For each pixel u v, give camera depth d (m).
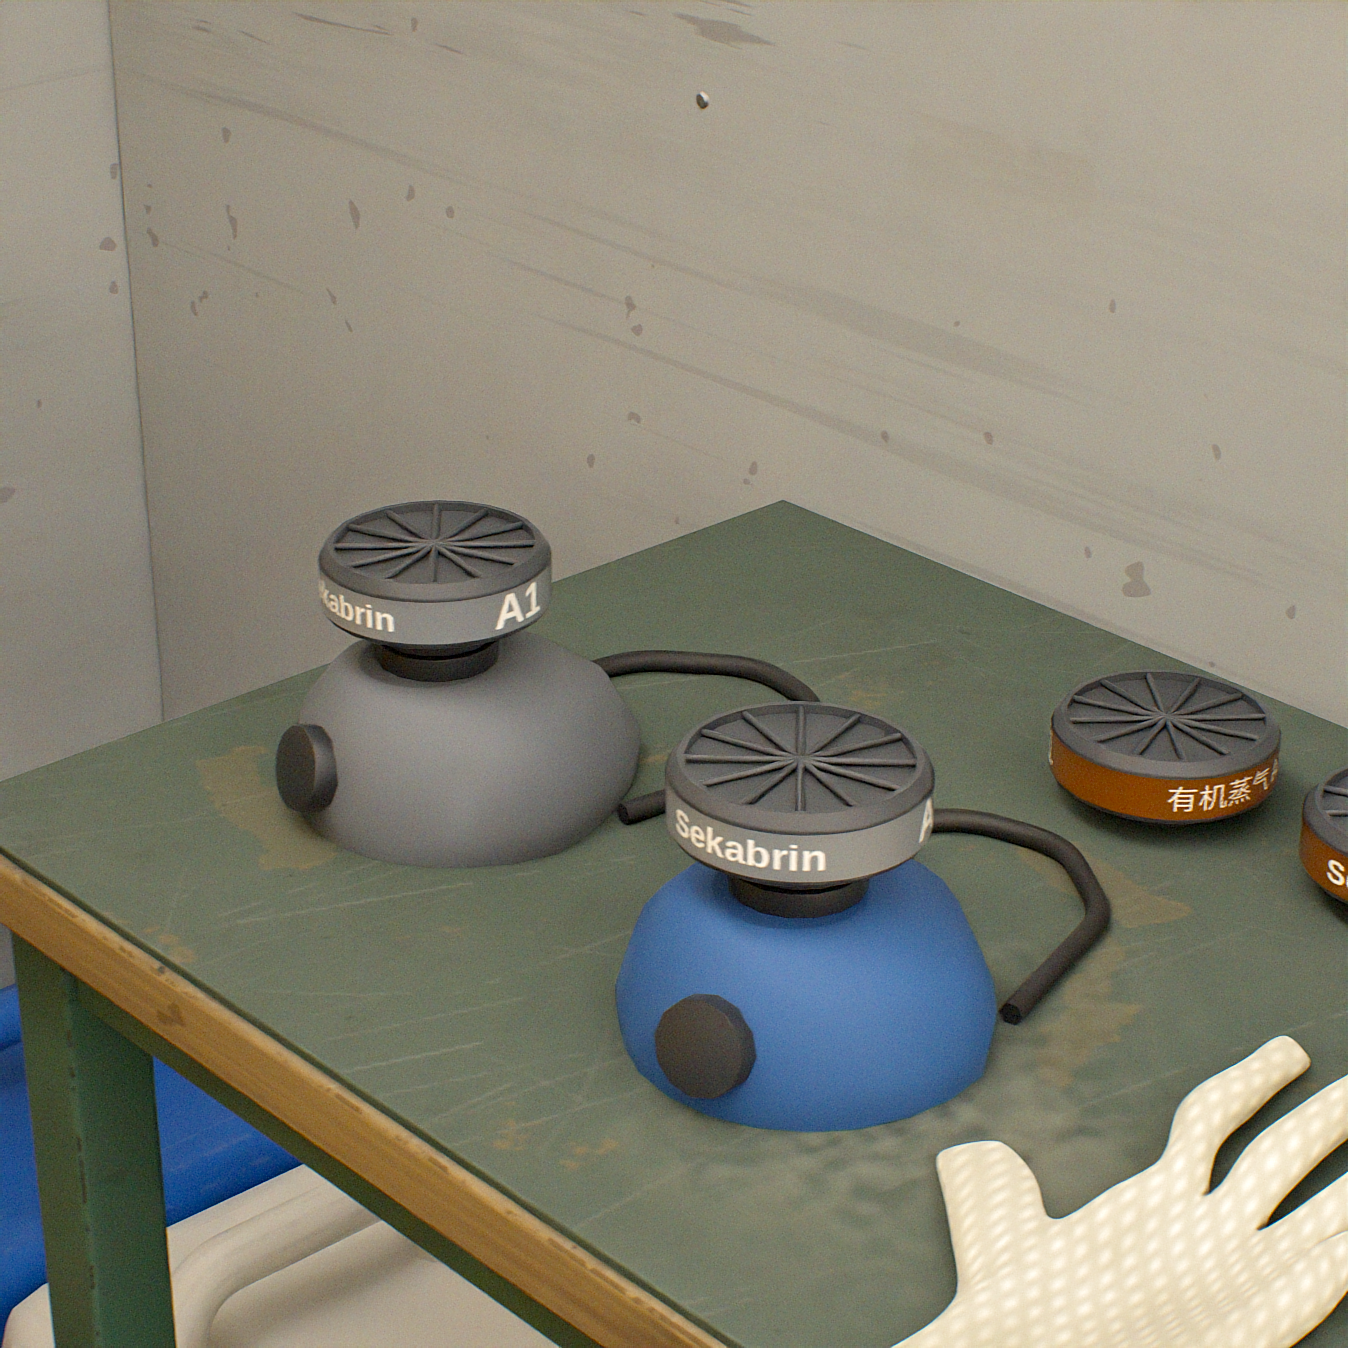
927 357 1.249
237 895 1.016
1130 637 1.210
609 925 0.999
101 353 1.698
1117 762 1.035
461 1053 0.931
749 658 1.163
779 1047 0.883
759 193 1.294
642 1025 0.911
